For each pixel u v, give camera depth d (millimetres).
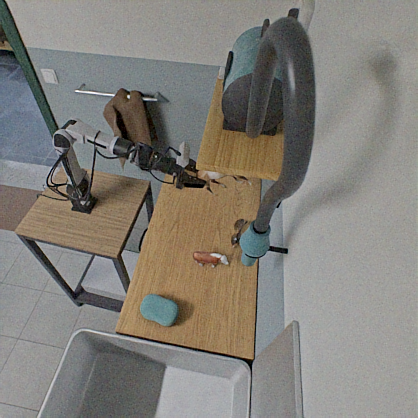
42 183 2517
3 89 3460
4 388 1574
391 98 350
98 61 1502
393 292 291
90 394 1083
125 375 1123
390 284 298
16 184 2506
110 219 1214
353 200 409
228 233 1204
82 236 1160
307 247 577
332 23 637
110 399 1074
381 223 331
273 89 676
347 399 347
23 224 1192
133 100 1517
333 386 385
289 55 280
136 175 2143
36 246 1286
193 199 1316
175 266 1107
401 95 330
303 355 508
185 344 935
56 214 1226
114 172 2163
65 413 950
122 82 1572
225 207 1289
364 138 404
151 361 1149
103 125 1831
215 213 1268
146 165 917
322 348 435
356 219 391
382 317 303
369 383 309
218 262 1119
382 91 374
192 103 1594
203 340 943
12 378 1603
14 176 2565
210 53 1368
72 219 1211
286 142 318
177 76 1488
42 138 2898
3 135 2920
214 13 1236
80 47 1461
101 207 1253
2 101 3300
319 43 718
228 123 810
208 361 947
